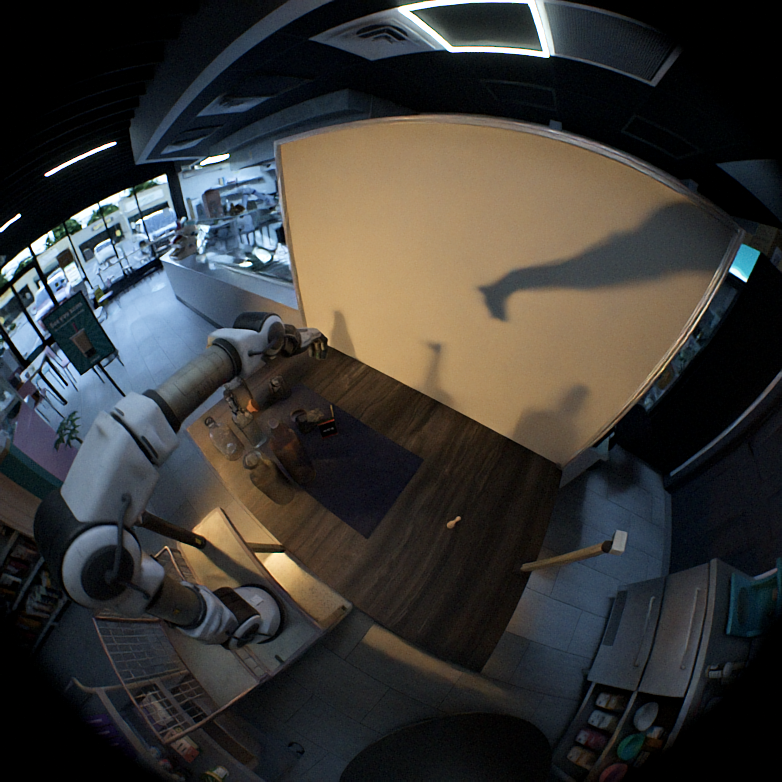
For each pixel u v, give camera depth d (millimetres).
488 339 749
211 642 238
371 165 564
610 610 923
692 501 1092
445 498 797
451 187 509
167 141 1418
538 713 549
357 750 468
